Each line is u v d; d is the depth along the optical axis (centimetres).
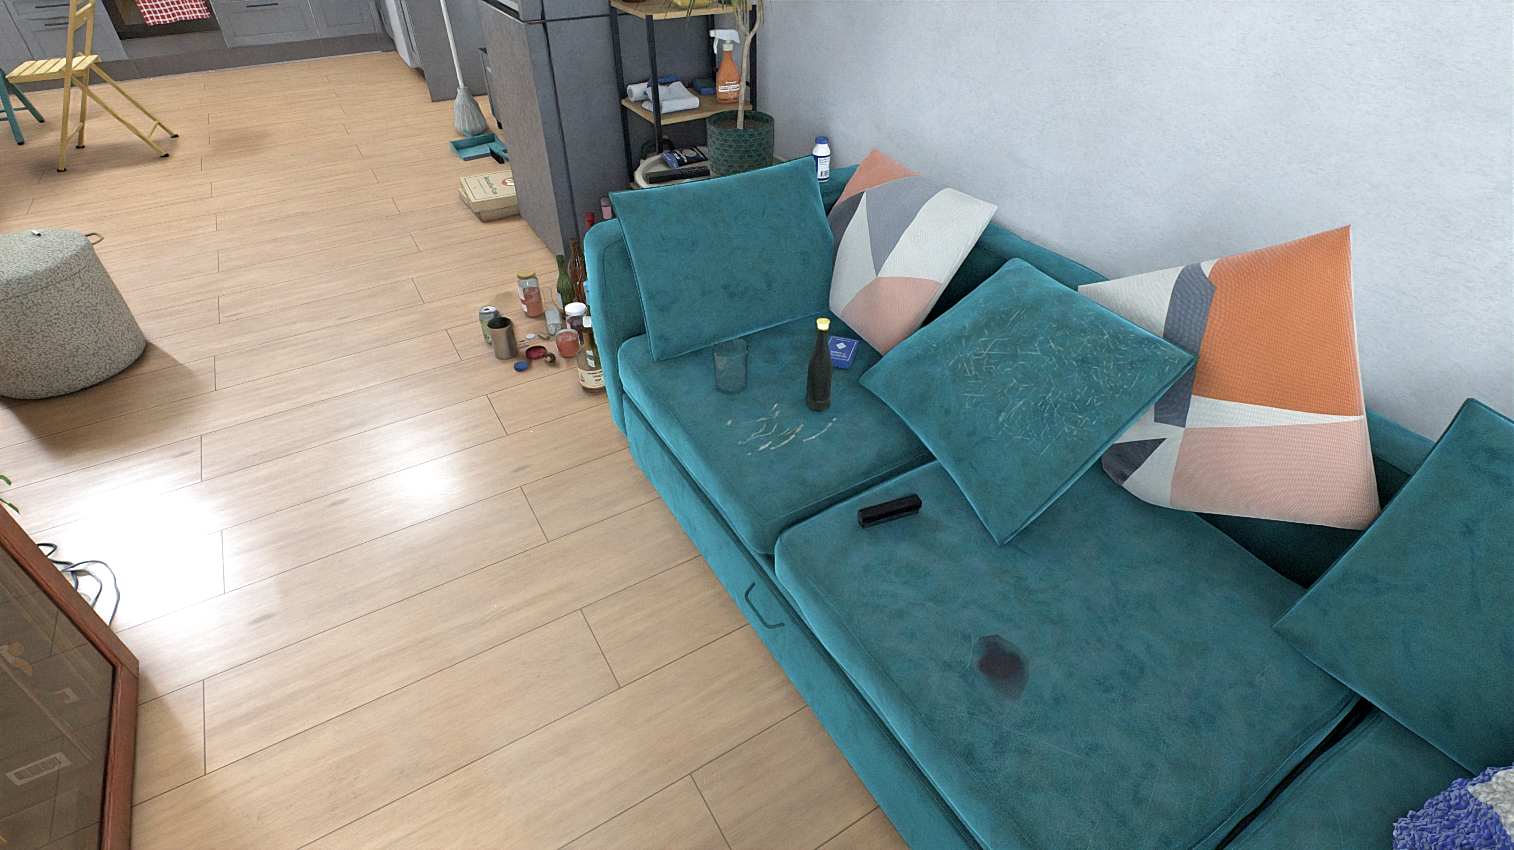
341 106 456.2
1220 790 88.5
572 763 132.5
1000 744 92.9
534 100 241.7
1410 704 90.9
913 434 140.9
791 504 127.9
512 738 136.0
